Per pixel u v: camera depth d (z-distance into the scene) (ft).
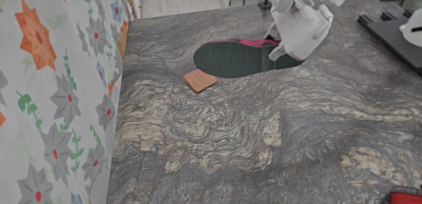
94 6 2.618
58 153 1.722
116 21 3.697
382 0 1.607
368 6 4.021
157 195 2.088
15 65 1.382
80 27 2.338
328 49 3.312
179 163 2.281
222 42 1.638
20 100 1.413
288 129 2.469
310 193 2.026
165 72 3.181
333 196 1.999
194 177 2.179
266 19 3.928
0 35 1.288
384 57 3.134
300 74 3.008
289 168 2.186
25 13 1.487
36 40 1.534
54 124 1.696
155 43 3.646
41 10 1.728
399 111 2.542
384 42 3.293
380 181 2.060
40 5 1.720
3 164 1.103
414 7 7.054
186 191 2.097
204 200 2.037
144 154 2.368
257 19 3.944
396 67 2.995
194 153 2.344
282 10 1.481
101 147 2.266
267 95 2.802
